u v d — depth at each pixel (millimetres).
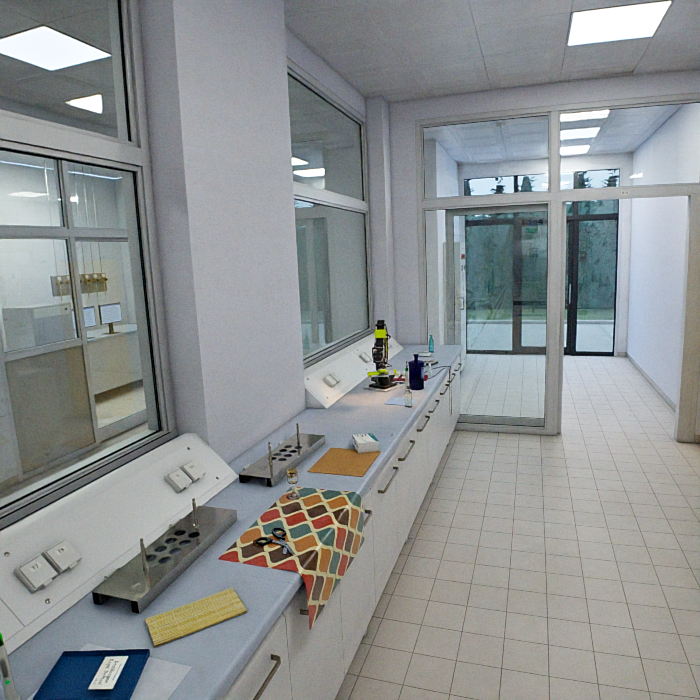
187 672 1172
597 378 7308
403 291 5371
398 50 3771
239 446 2538
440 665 2306
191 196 2144
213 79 2268
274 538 1755
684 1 3027
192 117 2134
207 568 1592
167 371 2272
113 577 1483
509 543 3277
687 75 4272
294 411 3133
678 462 4345
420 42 3634
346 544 1886
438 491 4059
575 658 2294
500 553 3172
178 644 1265
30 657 1220
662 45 3737
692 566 2906
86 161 1832
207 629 1318
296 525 1837
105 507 1723
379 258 5133
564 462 4486
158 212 2170
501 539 3329
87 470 1862
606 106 4523
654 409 5801
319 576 1650
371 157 4984
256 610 1389
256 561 1621
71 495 1705
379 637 2504
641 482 4017
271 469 2238
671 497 3743
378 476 2501
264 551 1677
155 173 2142
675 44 3716
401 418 3002
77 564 1513
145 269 2153
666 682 2115
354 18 3216
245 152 2544
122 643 1270
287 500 2034
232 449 2477
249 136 2577
